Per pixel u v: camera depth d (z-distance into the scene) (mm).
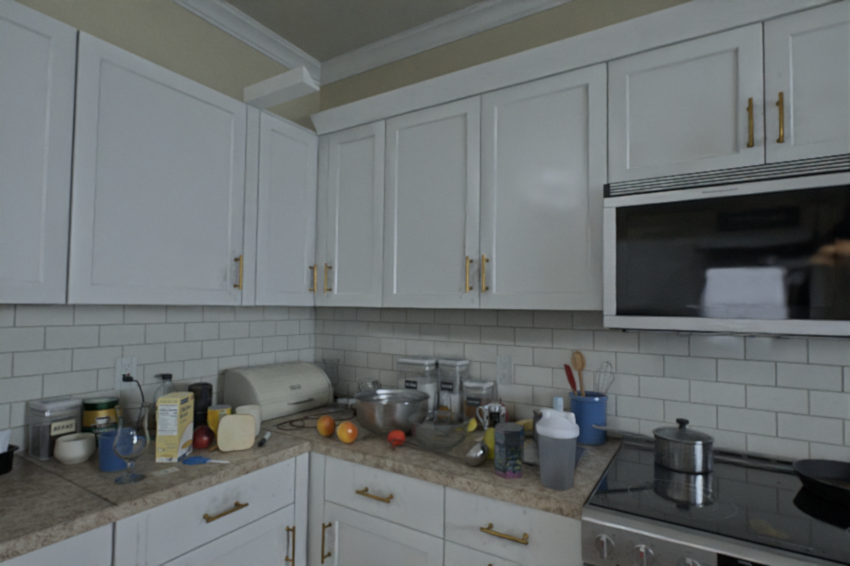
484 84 1572
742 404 1423
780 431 1371
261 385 1826
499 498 1176
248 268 1703
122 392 1624
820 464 1252
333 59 2345
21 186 1145
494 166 1559
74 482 1159
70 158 1227
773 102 1154
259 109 1749
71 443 1276
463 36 2010
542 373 1763
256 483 1364
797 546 886
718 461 1375
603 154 1369
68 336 1487
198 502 1208
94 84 1277
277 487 1431
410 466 1325
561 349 1728
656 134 1302
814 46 1121
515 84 1525
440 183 1680
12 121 1131
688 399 1501
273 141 1817
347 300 1890
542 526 1122
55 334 1458
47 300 1182
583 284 1394
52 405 1331
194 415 1627
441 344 2008
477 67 1549
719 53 1225
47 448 1327
